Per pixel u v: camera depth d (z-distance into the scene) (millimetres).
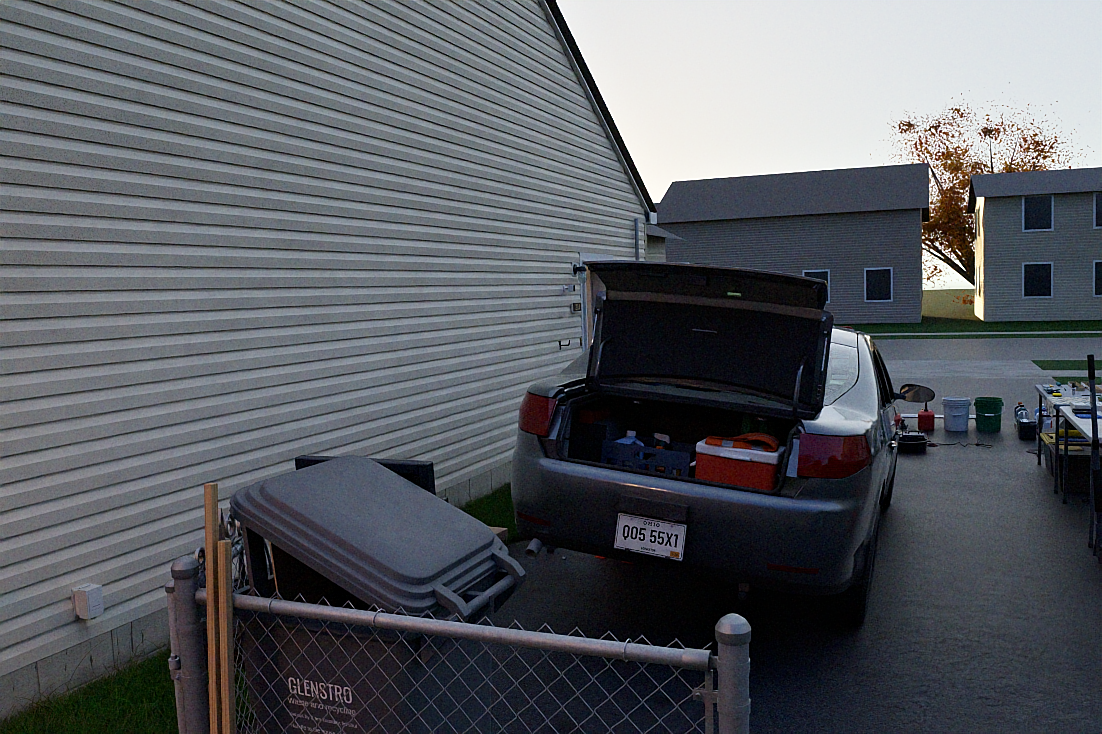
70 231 4052
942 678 3962
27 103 3841
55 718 3626
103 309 4224
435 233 7082
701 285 4178
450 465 7312
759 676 4074
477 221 7744
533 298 8841
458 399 7457
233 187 5038
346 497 2425
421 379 6914
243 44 5098
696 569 3981
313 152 5677
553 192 9275
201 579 2519
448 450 7283
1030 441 9645
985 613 4716
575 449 4835
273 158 5333
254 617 2333
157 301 4527
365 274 6220
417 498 2581
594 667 4245
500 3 8135
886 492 6741
